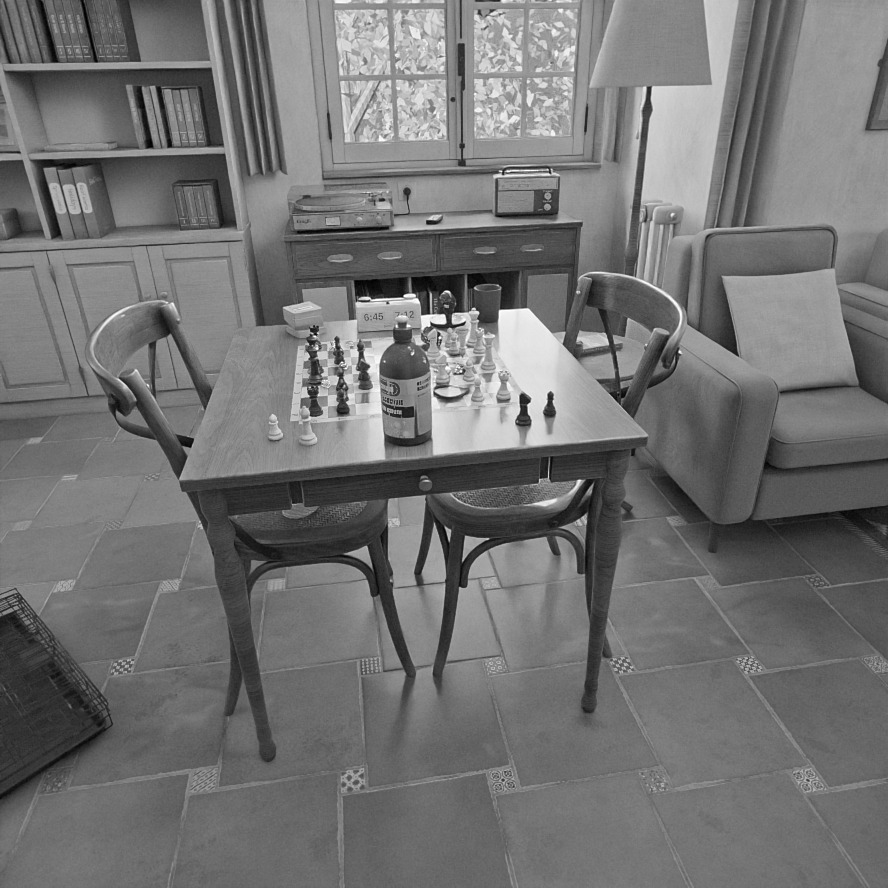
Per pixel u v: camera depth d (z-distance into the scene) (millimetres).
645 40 2063
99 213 2811
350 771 1443
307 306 1743
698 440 1997
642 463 2602
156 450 2773
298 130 3009
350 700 1611
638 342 2182
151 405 1210
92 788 1419
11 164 2868
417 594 1947
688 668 1681
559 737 1509
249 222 3098
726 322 2216
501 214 3078
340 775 1436
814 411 1997
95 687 1561
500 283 3419
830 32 2337
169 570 2068
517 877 1242
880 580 1966
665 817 1339
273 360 1583
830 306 2120
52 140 2853
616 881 1232
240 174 2984
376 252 2869
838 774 1415
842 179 2588
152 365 1559
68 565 2099
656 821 1332
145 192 3000
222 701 1616
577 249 3009
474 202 3276
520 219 3015
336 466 1133
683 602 1896
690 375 2003
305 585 1992
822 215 2642
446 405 1337
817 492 1986
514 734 1518
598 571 1372
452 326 1771
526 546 2143
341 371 1397
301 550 1435
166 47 2768
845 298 2580
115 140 2890
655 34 2051
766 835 1303
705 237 2163
